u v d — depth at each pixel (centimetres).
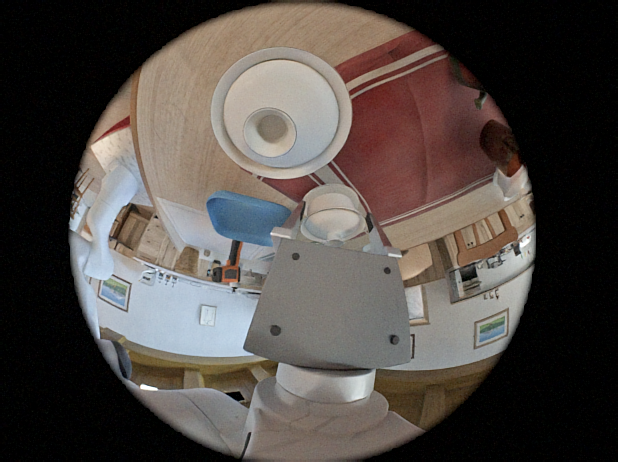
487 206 13.4
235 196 18.6
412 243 37.9
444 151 9.1
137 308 91.1
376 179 16.5
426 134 8.4
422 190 16.5
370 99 7.3
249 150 7.6
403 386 76.2
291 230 12.0
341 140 7.4
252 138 5.7
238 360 173.0
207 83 5.1
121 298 69.5
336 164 15.1
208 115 8.3
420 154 11.1
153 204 20.0
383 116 8.5
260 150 6.3
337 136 7.5
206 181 17.0
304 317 6.5
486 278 63.7
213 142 11.4
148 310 107.9
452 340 73.3
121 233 98.8
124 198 17.1
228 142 7.5
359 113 8.9
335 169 15.9
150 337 86.4
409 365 104.4
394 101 6.7
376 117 8.9
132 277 103.1
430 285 144.6
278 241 12.1
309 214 16.7
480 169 7.6
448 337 81.6
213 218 24.2
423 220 24.7
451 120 5.2
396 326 5.7
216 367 133.6
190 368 98.4
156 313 118.2
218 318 205.1
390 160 13.2
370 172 15.6
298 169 10.3
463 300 83.6
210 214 21.9
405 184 16.3
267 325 6.0
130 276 100.0
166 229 32.7
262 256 52.7
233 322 223.0
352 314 6.6
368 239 35.4
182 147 10.7
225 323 210.3
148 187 15.0
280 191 20.0
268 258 54.8
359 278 8.3
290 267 8.7
